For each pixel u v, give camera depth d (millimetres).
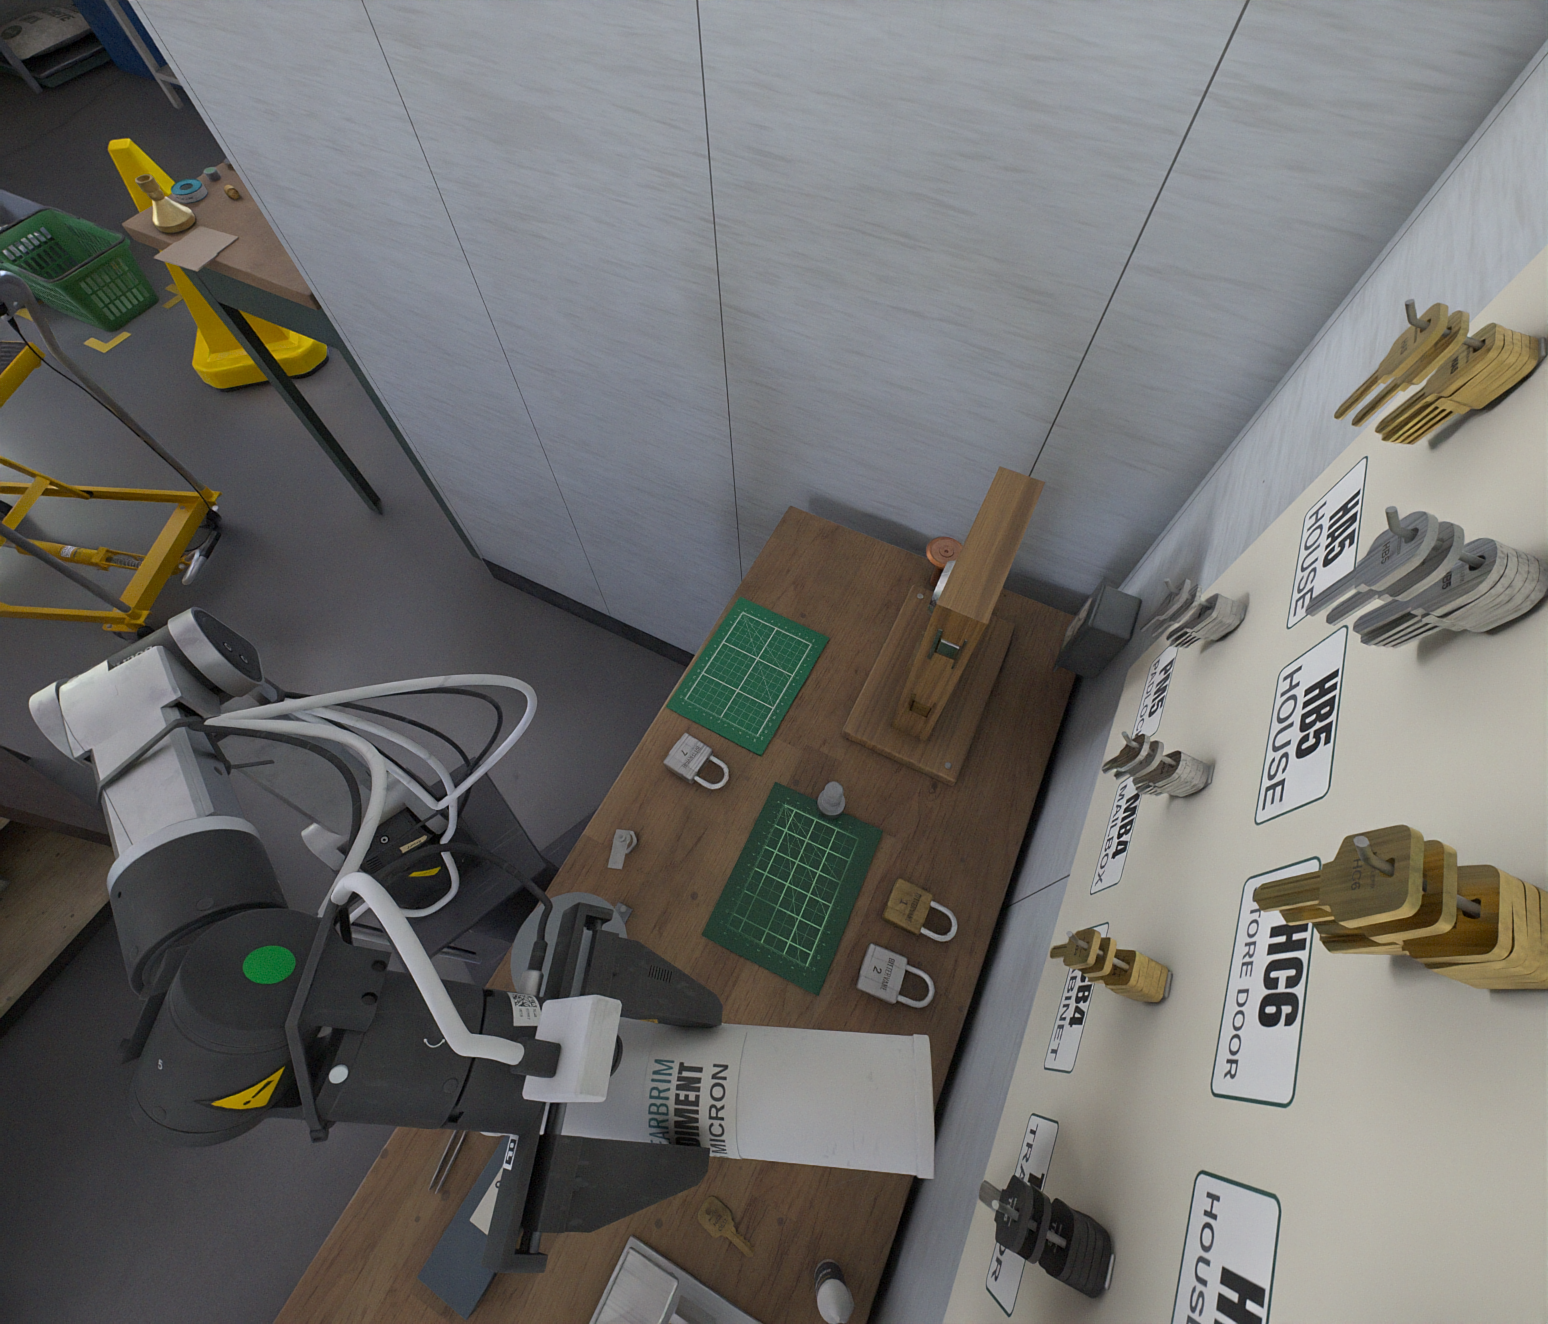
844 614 936
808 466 1012
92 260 2397
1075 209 592
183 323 2588
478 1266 595
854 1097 364
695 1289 598
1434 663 255
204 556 1800
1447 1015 191
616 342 988
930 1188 616
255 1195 1337
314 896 1603
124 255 2482
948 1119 652
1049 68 525
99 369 2466
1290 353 605
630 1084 381
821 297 776
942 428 845
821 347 831
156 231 1359
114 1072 1434
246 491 2193
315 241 1124
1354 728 284
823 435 947
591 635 1942
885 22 549
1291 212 528
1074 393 728
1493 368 273
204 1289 1271
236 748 525
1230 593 481
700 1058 385
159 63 3385
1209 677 454
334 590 2013
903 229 673
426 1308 596
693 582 1477
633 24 636
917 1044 383
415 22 735
